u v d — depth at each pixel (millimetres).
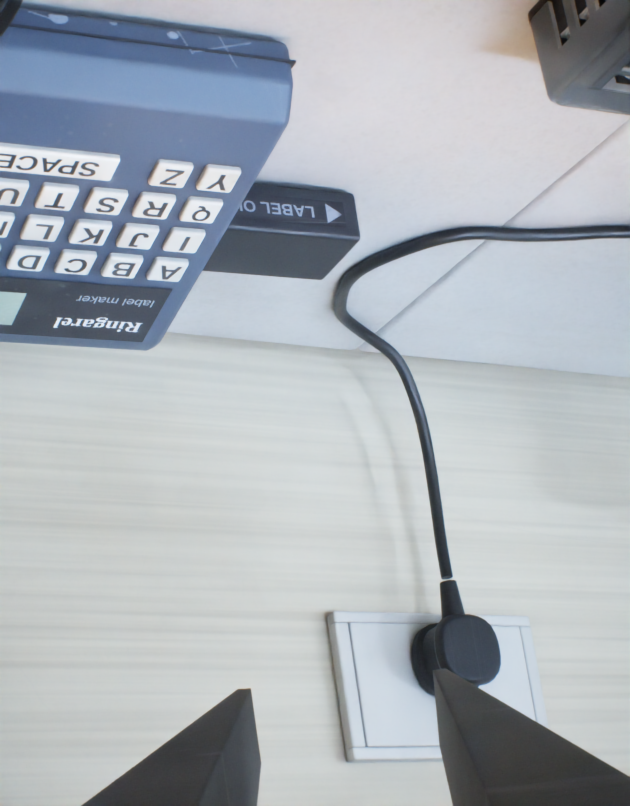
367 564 981
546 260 931
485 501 1032
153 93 692
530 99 790
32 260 752
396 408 1028
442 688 217
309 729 928
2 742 853
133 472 938
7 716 859
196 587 929
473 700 212
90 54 681
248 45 712
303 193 825
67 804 856
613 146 835
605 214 894
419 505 1011
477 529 1022
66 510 913
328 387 1013
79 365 947
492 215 881
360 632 952
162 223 752
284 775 912
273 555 957
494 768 193
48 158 702
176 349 978
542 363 1049
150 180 725
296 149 803
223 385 982
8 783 847
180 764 203
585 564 1047
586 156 845
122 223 747
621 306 992
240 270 840
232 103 705
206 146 717
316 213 823
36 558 896
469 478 1033
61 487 916
